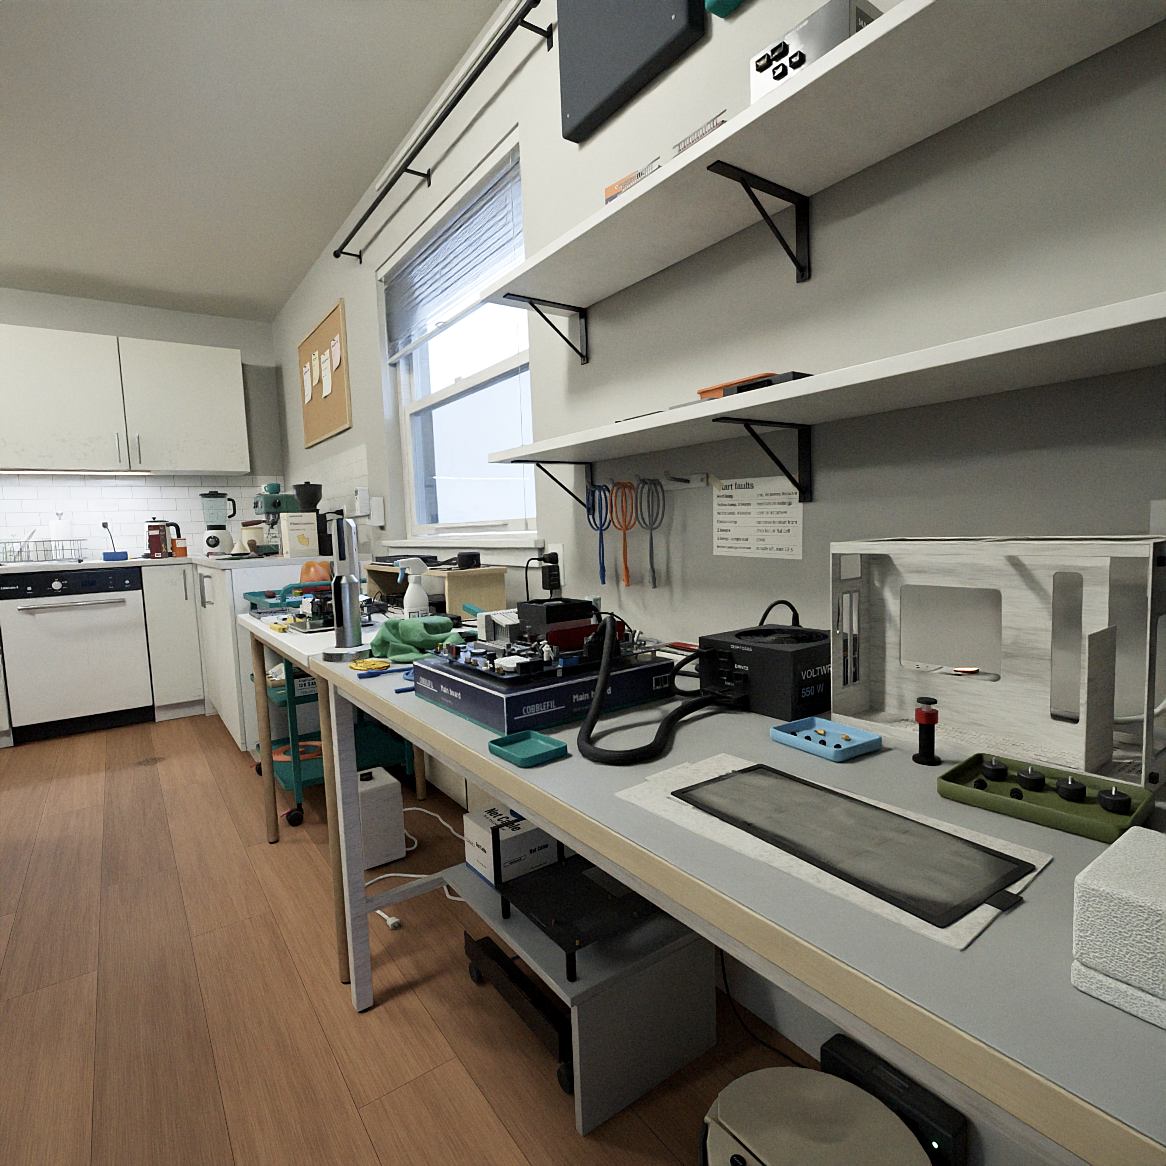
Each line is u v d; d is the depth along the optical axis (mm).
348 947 1384
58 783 2789
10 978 1536
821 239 1078
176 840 2214
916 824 505
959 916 390
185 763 2979
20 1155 1087
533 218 1759
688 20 1208
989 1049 299
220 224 3008
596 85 1427
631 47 1329
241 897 1847
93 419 3628
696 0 1216
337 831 1440
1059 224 813
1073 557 631
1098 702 589
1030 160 833
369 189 2732
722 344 1266
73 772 2917
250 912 1771
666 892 477
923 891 416
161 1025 1369
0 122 2223
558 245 1251
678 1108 1128
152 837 2244
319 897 1832
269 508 3290
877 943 373
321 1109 1153
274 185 2693
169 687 3658
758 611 1248
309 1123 1127
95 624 3460
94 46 1900
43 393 3500
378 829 1967
